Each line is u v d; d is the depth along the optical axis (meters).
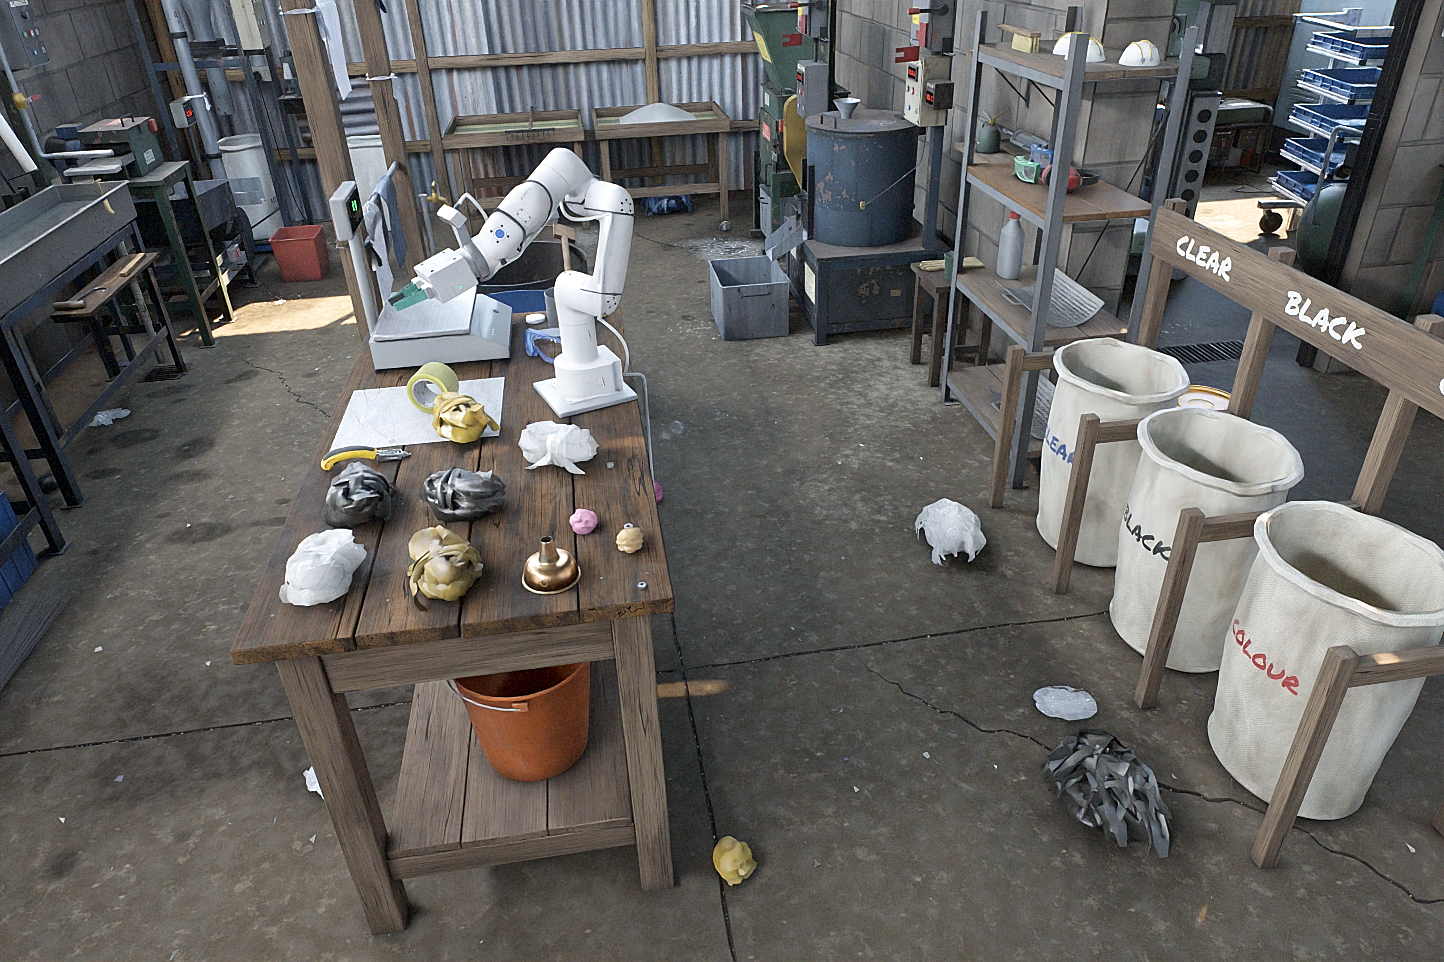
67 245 3.571
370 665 1.626
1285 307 2.360
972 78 3.326
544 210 1.926
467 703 1.908
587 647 1.681
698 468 3.545
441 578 1.553
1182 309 4.753
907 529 3.162
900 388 4.076
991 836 2.119
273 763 2.363
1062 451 2.853
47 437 3.296
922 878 2.033
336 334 4.791
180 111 5.597
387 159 3.421
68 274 3.540
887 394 4.030
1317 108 5.400
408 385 2.169
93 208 3.791
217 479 3.577
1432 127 3.585
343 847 1.818
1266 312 2.428
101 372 4.467
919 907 1.975
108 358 4.372
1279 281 2.371
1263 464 2.455
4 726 2.500
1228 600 2.375
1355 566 2.142
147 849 2.154
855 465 3.531
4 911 2.029
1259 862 2.026
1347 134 4.918
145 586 3.011
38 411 3.248
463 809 1.955
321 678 1.614
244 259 5.326
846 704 2.481
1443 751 2.290
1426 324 1.990
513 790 1.989
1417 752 2.289
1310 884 1.995
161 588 3.000
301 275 5.487
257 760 2.373
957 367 4.242
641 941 1.928
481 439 2.091
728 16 6.411
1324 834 2.099
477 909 2.001
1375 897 1.965
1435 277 3.919
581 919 1.974
